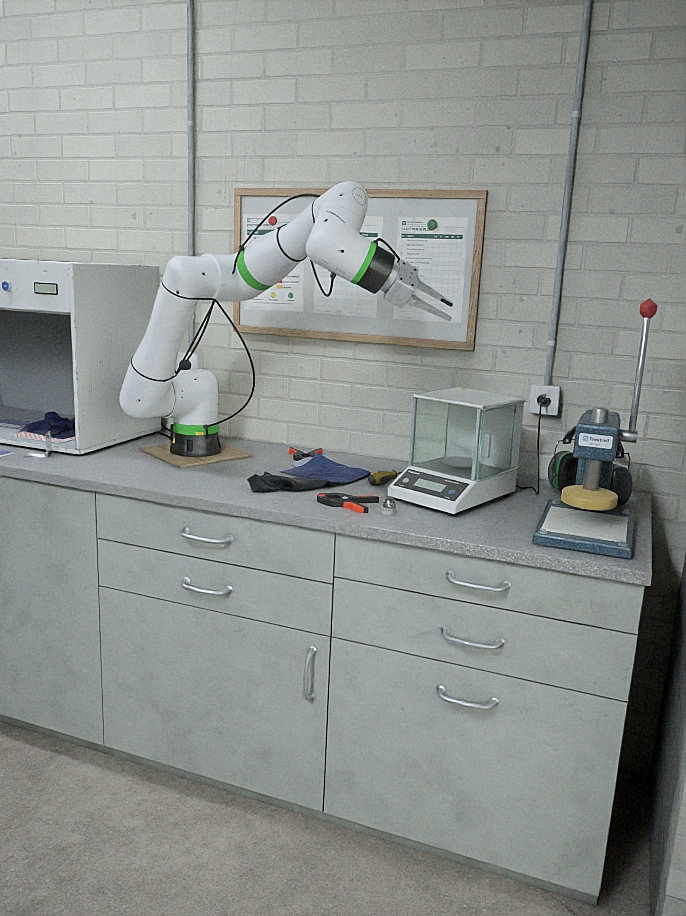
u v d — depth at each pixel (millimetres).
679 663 1954
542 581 1690
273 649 1983
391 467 2336
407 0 2143
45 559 2200
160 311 2004
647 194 2030
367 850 2023
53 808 2123
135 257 2626
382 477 2123
